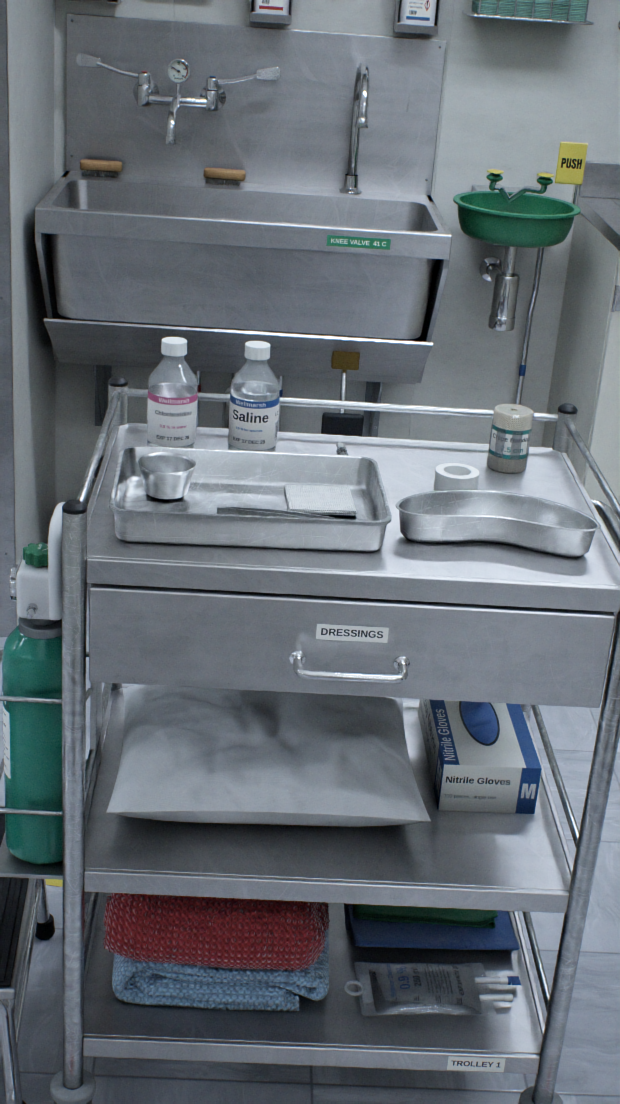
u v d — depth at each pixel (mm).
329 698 1828
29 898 1933
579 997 2168
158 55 3175
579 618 1484
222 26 3153
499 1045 1748
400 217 3231
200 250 2917
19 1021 1896
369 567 1481
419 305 2989
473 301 3430
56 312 3168
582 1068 2033
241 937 1725
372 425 3476
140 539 1490
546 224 3016
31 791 1759
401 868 1657
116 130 3240
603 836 2561
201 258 2925
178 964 1734
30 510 3200
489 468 1777
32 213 2997
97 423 3536
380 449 1813
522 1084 1996
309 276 2947
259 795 1667
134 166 3273
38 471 3289
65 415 3530
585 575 1500
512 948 1879
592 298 3126
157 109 3223
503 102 3243
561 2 3051
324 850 1679
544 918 2336
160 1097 1929
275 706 1808
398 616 1480
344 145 3262
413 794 1696
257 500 1624
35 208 2860
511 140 3278
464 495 1598
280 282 2952
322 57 3183
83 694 1514
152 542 1494
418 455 1803
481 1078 2001
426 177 3295
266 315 2987
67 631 1477
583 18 3067
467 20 3170
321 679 1463
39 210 2860
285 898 1630
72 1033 1695
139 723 1772
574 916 1638
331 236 2891
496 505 1602
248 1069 1986
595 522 1537
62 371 3484
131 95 3209
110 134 3243
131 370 3486
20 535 3078
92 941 1871
